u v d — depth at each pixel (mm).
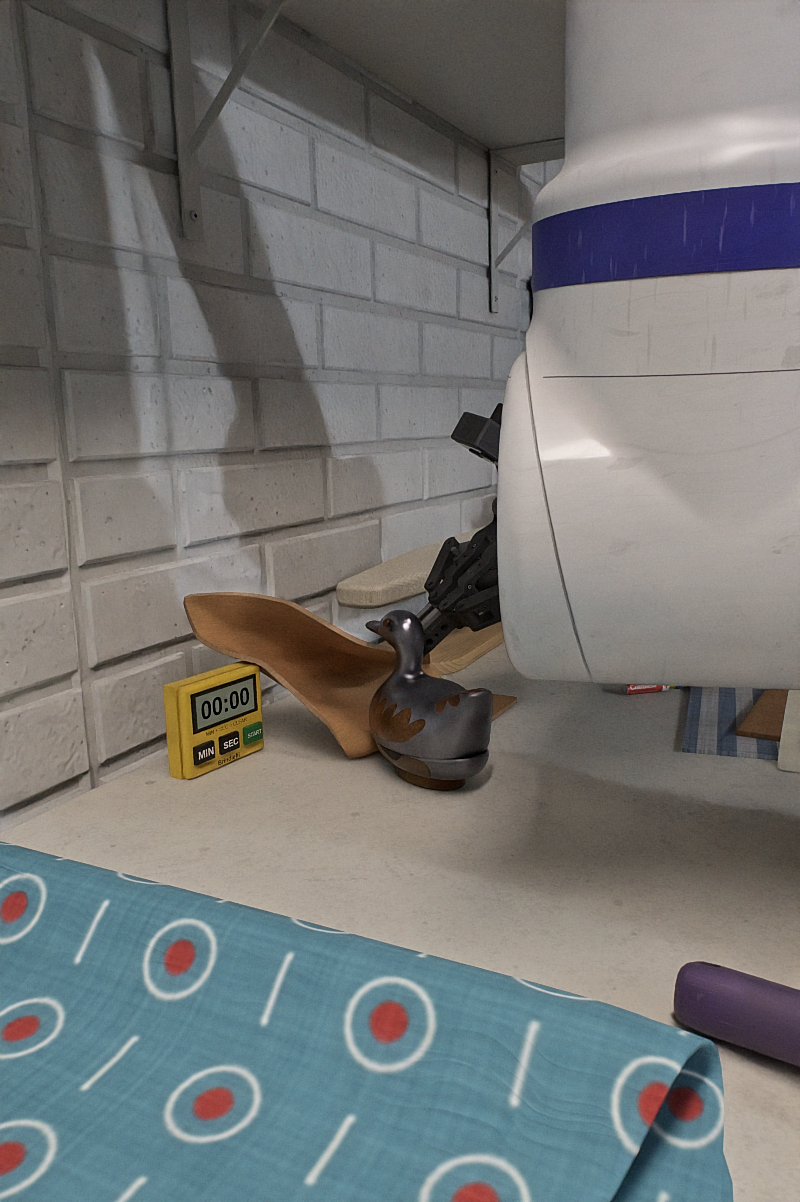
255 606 742
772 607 356
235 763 702
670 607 364
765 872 515
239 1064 350
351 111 952
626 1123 295
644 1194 297
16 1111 335
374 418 1035
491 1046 327
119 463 703
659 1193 297
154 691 747
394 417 1077
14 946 421
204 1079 346
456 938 457
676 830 569
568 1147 299
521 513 365
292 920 395
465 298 1231
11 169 598
